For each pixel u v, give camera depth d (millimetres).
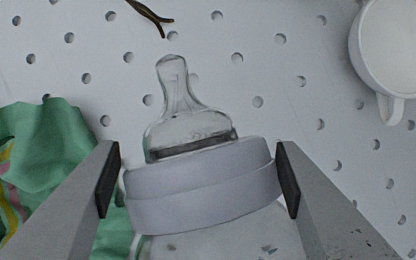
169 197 118
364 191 386
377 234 90
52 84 384
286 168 123
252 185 122
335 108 384
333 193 108
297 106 384
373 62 375
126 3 382
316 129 384
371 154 385
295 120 384
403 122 384
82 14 382
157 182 121
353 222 96
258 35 382
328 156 385
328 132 385
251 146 128
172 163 120
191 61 383
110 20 394
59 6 382
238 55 395
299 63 383
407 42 370
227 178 120
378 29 374
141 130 385
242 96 384
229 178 120
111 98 384
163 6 382
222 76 383
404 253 388
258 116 384
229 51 383
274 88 384
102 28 383
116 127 385
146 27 382
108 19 394
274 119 384
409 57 370
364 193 386
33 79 384
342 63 393
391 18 367
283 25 382
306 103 384
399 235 387
